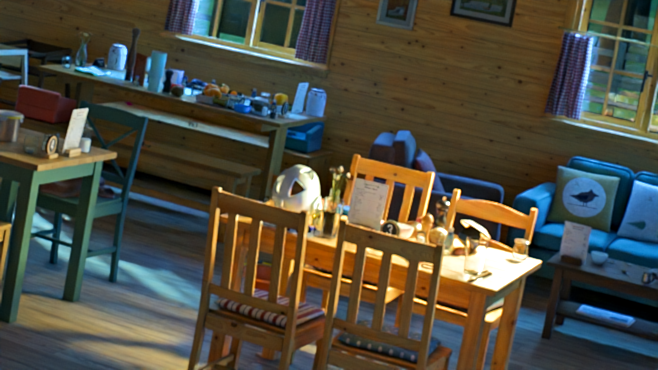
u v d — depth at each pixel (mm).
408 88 9961
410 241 5169
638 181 8986
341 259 5297
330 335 5356
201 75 10582
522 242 6069
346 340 5394
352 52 10123
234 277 5932
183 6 10589
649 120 9317
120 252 8015
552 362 7320
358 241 5252
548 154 9579
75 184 7180
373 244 5226
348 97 10133
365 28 10086
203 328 5563
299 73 10279
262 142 9948
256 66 10410
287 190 6071
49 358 6019
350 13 10129
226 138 9908
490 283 5544
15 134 6708
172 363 6245
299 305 5704
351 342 5387
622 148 9388
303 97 9408
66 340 6298
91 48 10948
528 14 9635
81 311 6770
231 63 10487
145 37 10764
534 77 9617
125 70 10166
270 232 5820
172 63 10675
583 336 7956
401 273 5653
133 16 10804
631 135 9330
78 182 7195
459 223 8220
